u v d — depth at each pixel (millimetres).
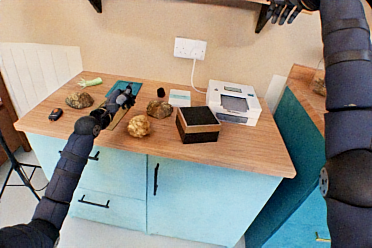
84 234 1118
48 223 451
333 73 252
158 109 788
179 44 905
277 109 1061
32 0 880
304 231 823
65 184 484
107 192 898
